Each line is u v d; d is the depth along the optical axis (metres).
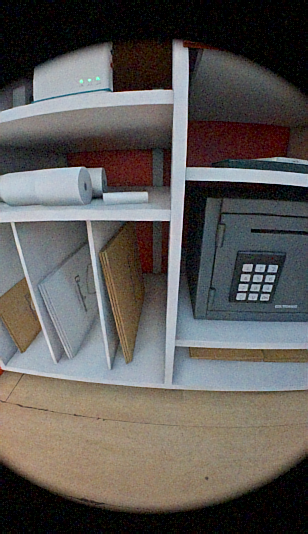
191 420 0.494
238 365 0.535
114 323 0.549
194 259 0.515
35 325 0.637
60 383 0.588
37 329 0.644
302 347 0.420
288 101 0.392
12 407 0.508
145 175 0.839
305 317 0.466
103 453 0.424
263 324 0.475
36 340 0.620
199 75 0.323
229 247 0.408
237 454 0.413
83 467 0.393
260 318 0.477
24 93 0.464
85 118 0.312
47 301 0.477
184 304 0.552
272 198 0.377
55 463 0.395
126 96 0.251
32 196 0.371
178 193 0.295
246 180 0.287
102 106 0.258
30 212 0.335
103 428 0.476
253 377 0.499
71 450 0.425
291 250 0.399
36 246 0.441
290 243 0.393
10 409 0.502
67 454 0.416
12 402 0.522
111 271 0.437
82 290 0.646
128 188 0.734
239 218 0.381
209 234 0.398
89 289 0.697
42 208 0.351
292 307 0.458
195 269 0.491
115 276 0.463
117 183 0.862
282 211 0.365
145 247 0.982
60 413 0.506
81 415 0.504
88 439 0.451
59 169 0.341
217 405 0.527
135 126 0.389
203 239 0.404
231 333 0.451
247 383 0.485
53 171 0.339
